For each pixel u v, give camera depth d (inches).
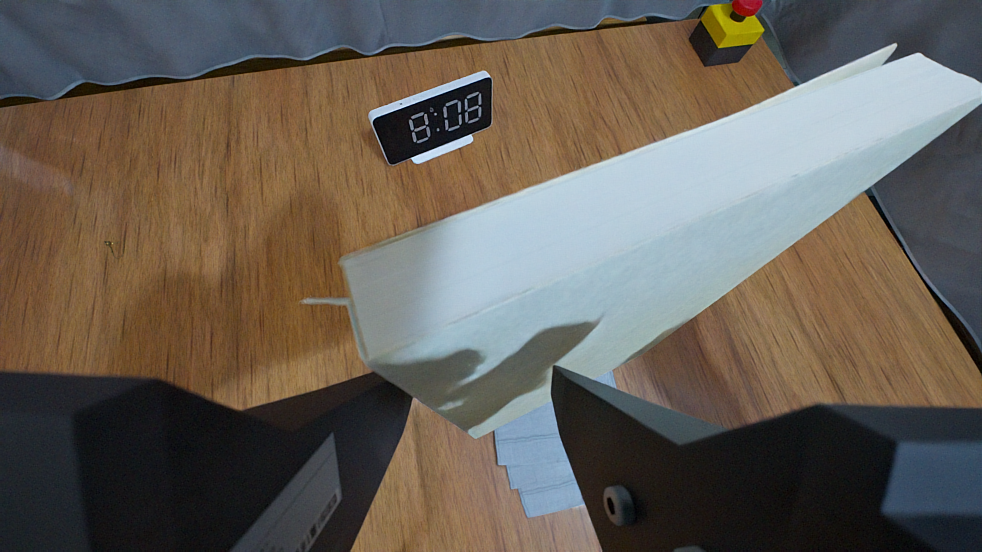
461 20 19.53
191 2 15.62
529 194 2.24
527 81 19.47
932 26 15.09
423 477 12.78
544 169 17.57
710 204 2.15
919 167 16.32
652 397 14.19
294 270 15.10
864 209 17.92
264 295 14.66
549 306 2.20
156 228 15.37
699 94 19.91
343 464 2.30
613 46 20.80
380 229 15.97
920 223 16.53
